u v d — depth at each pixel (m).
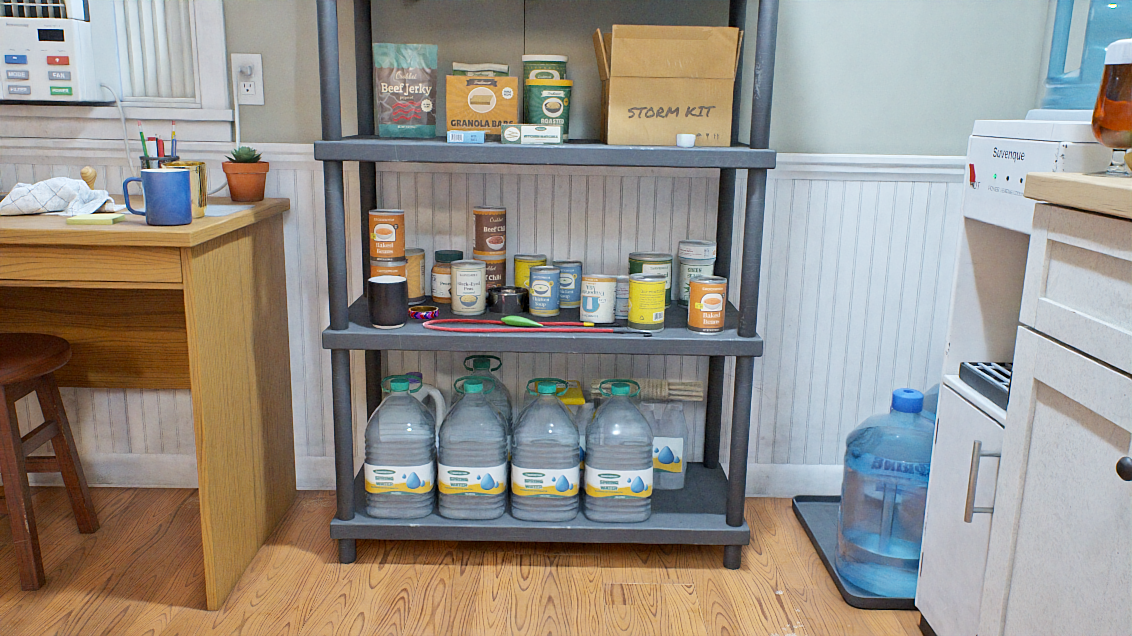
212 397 1.758
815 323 2.287
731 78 1.846
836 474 2.369
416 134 2.056
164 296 2.210
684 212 2.223
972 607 1.542
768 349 2.302
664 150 1.790
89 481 2.366
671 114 1.860
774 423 2.347
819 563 2.042
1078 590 1.151
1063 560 1.185
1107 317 1.099
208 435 1.741
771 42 1.758
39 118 2.160
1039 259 1.240
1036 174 1.231
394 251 2.005
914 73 2.157
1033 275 1.255
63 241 1.606
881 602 1.853
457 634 1.742
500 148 1.788
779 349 2.304
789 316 2.282
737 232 2.237
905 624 1.808
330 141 1.786
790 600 1.886
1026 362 1.270
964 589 1.573
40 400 2.002
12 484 1.844
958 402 1.608
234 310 1.868
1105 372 1.088
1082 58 1.980
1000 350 1.664
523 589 1.908
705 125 1.866
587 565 2.012
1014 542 1.307
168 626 1.752
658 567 2.009
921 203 2.220
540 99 1.922
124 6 2.191
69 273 1.658
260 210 1.973
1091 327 1.118
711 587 1.931
